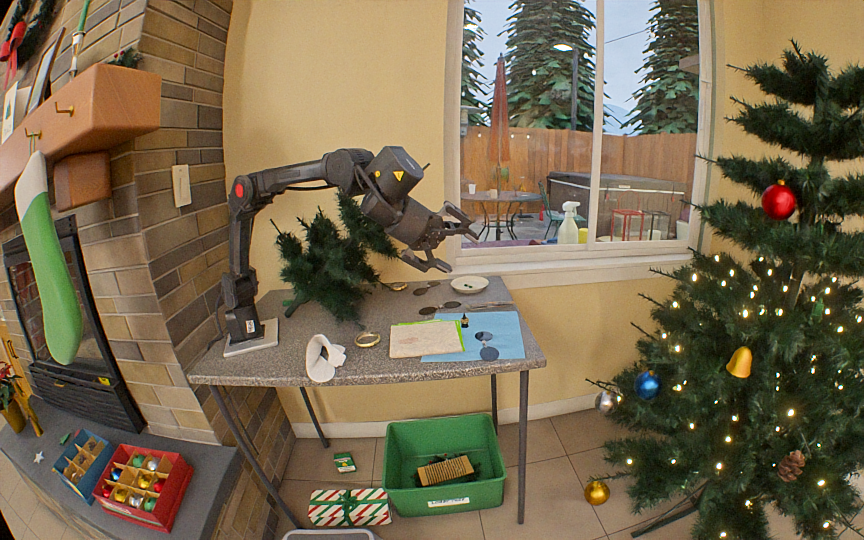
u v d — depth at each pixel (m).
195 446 0.609
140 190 0.428
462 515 0.973
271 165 0.871
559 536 0.905
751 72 0.566
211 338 0.725
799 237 0.576
